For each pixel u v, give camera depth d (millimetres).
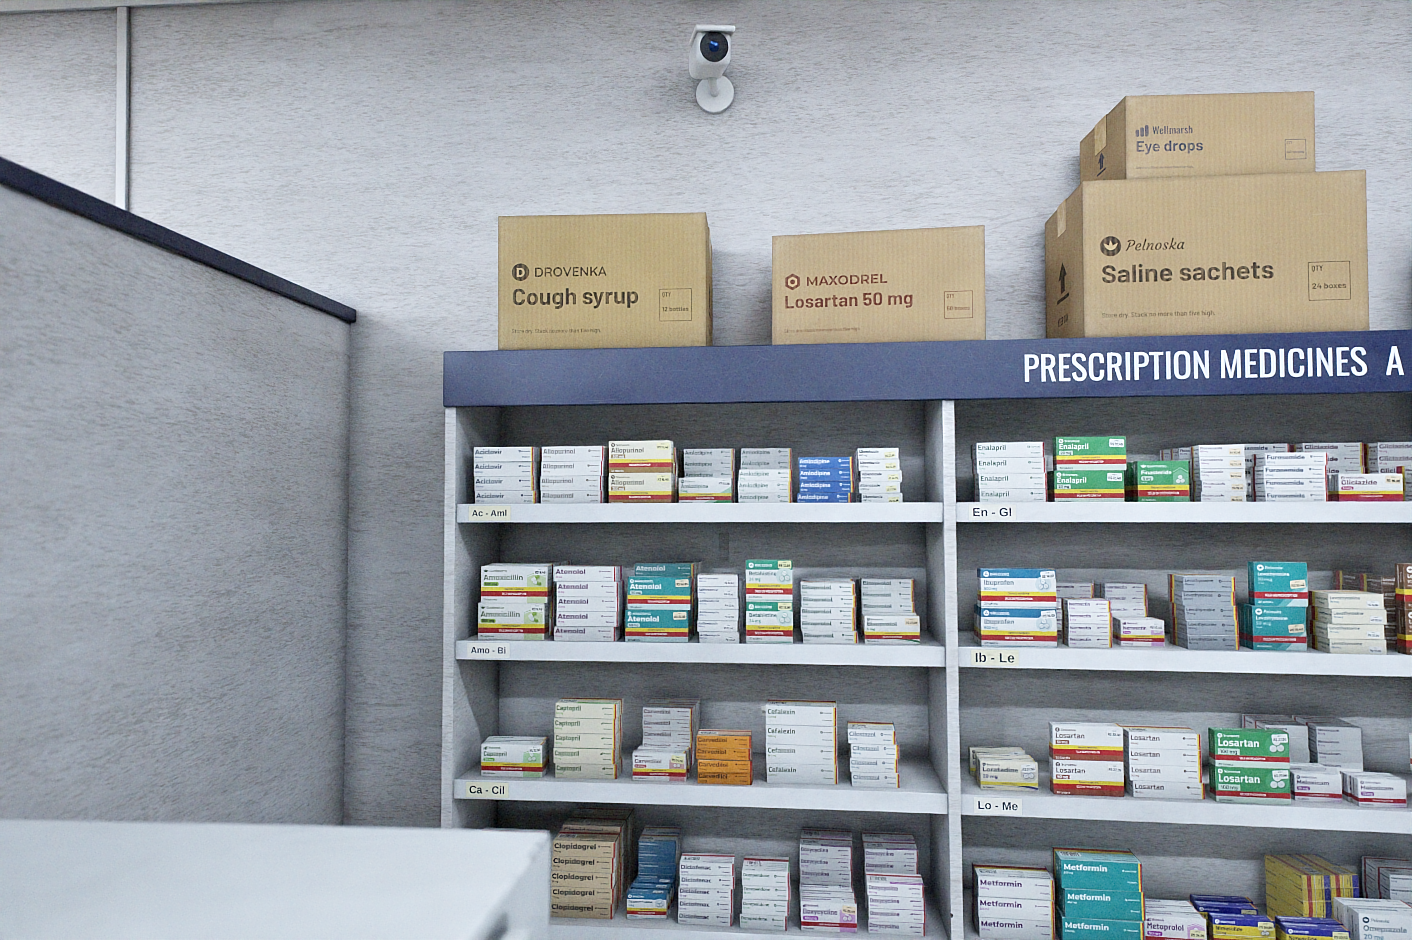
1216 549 1654
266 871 779
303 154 1875
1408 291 1648
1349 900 1467
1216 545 1655
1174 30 1706
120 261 1240
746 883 1520
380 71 1865
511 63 1837
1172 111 1487
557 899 1562
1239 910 1501
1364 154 1664
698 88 1783
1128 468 1534
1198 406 1667
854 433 1729
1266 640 1471
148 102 1914
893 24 1760
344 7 1878
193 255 1366
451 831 868
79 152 1926
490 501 1581
